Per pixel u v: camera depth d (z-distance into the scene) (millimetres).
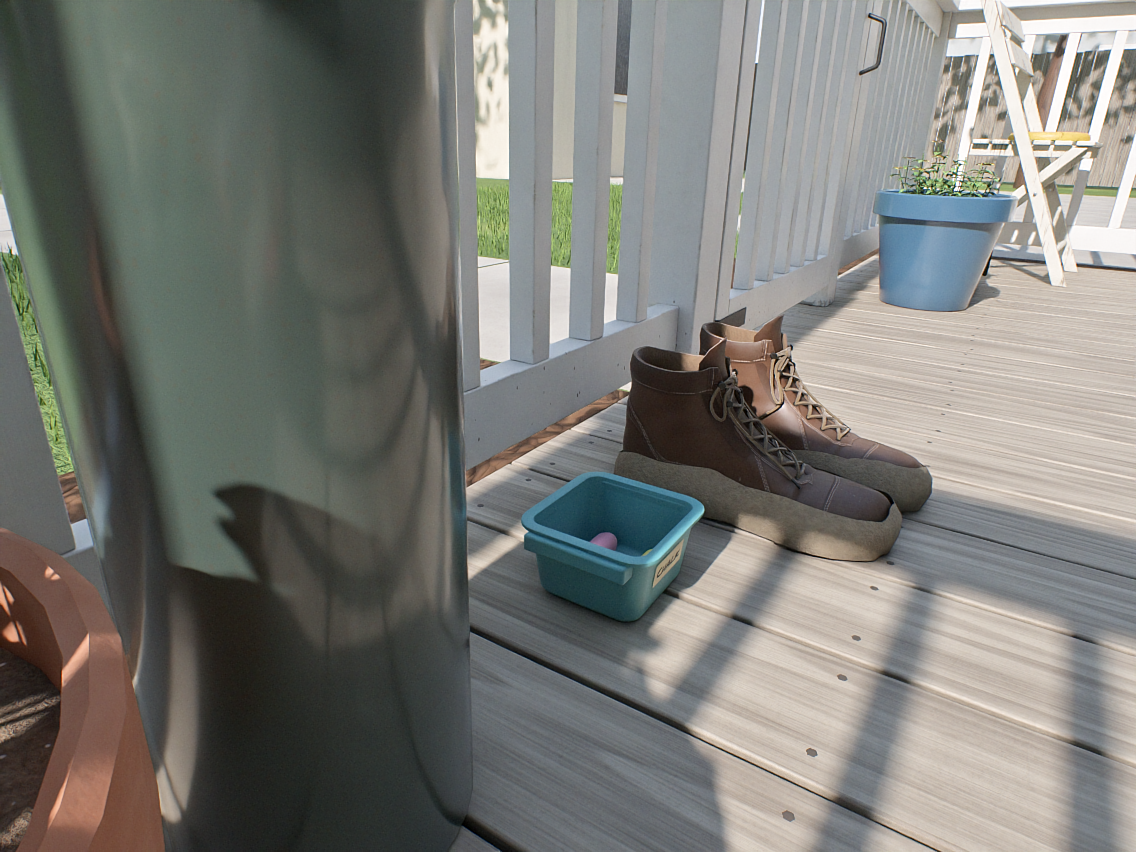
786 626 615
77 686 156
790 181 1422
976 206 1713
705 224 1055
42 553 204
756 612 632
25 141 231
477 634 605
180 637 295
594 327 892
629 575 574
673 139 1031
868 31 1631
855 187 2043
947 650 591
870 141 2097
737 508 758
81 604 181
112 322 245
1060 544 759
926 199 1745
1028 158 2240
